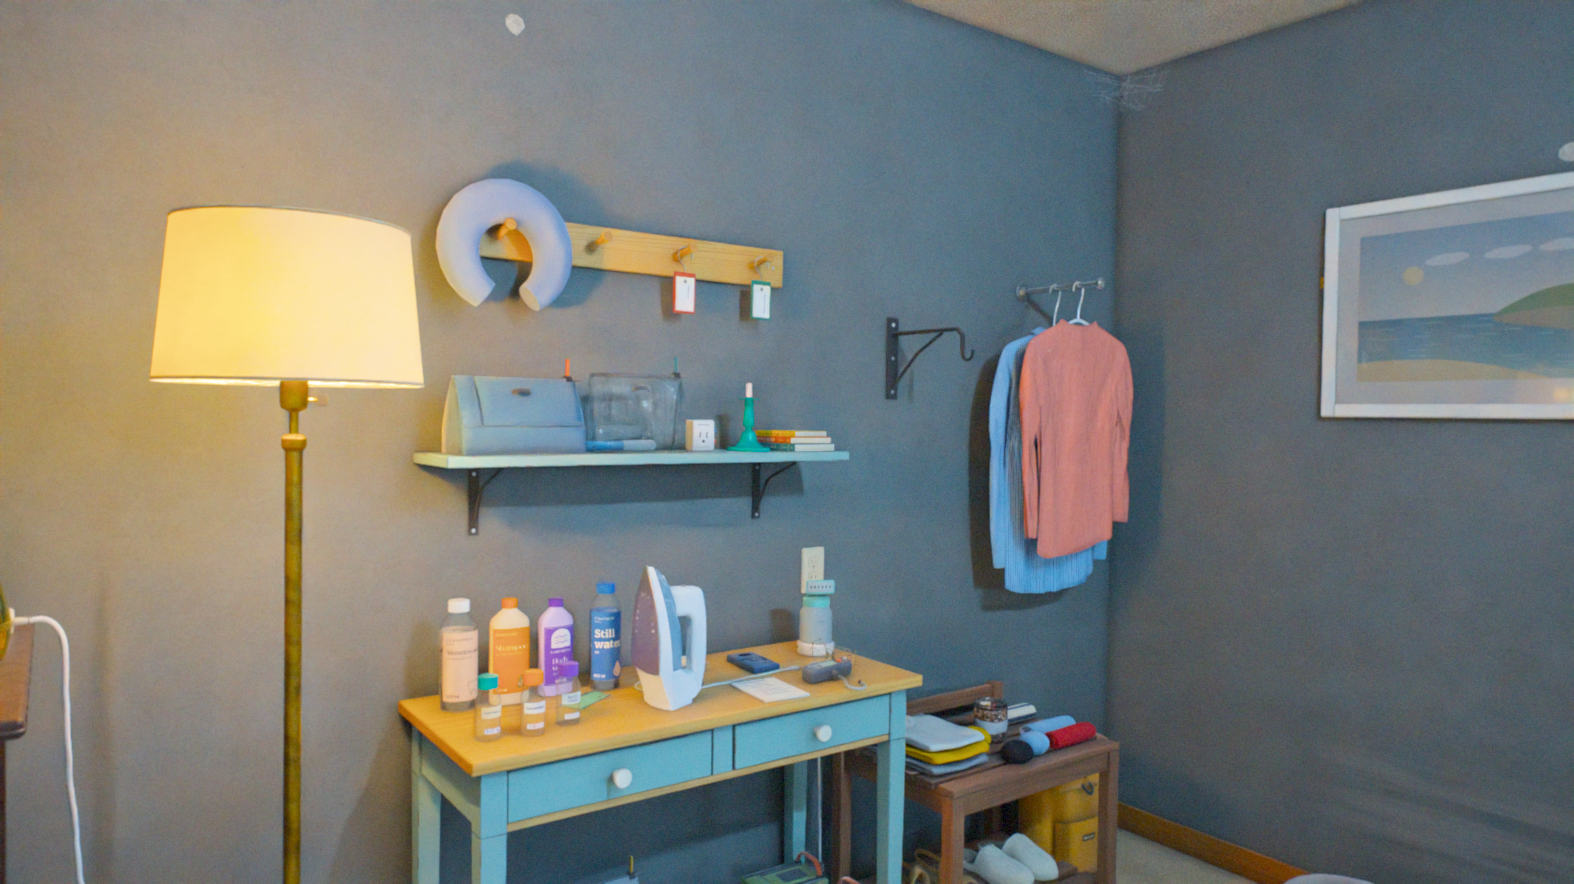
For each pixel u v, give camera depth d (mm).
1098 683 3254
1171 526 3092
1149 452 3154
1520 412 2338
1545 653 2317
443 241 1891
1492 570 2403
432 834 1930
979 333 2886
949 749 2359
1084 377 2842
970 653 2896
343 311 1274
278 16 1797
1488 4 2409
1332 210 2682
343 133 1866
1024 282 2995
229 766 1780
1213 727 2980
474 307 2019
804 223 2504
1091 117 3162
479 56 2012
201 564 1747
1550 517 2310
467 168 2003
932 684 2808
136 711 1695
